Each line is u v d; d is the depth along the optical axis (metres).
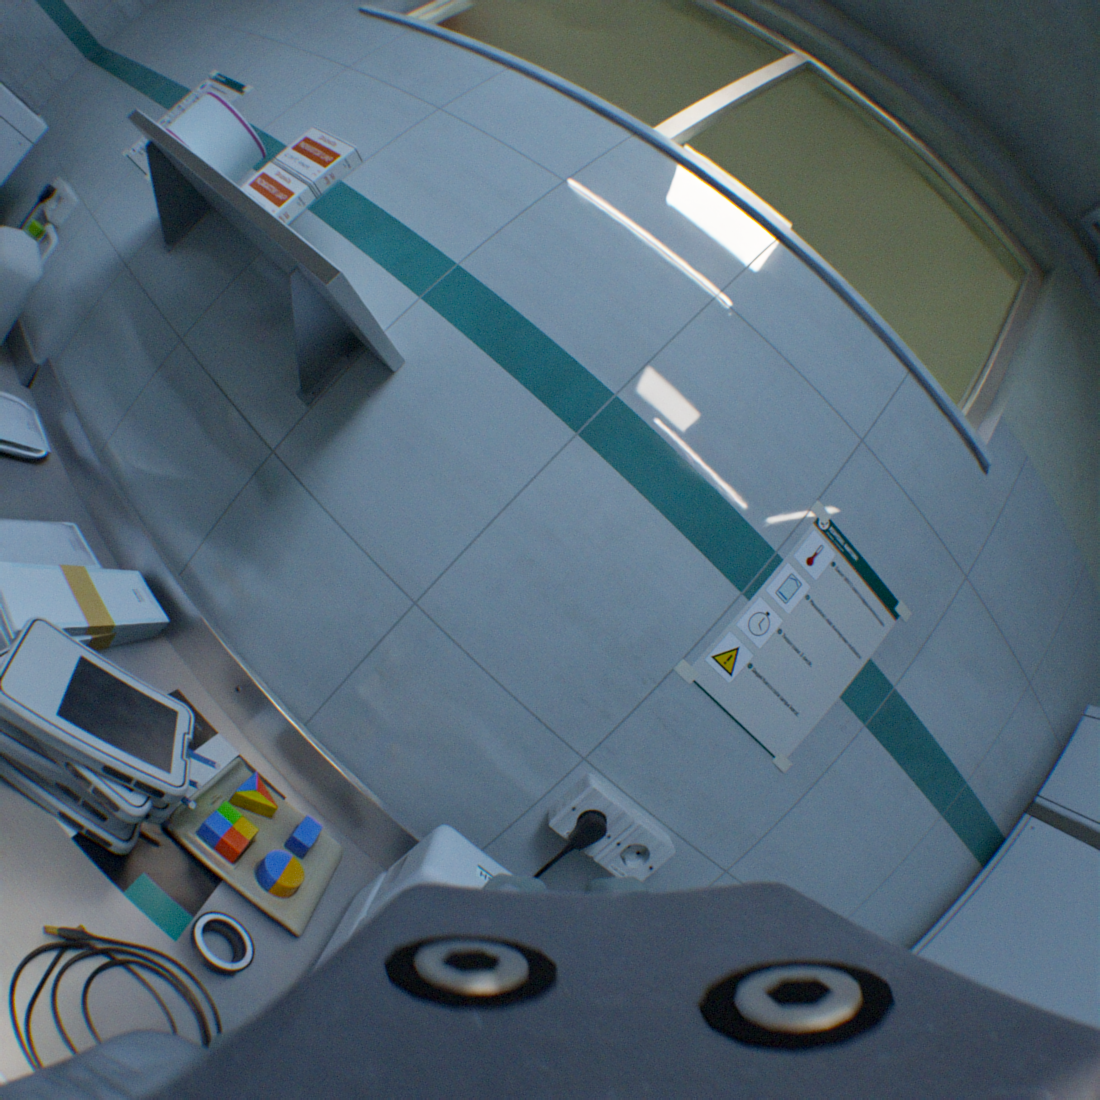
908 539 0.636
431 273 0.649
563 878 0.618
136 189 0.662
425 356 0.644
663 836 0.600
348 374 0.643
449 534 0.635
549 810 0.613
